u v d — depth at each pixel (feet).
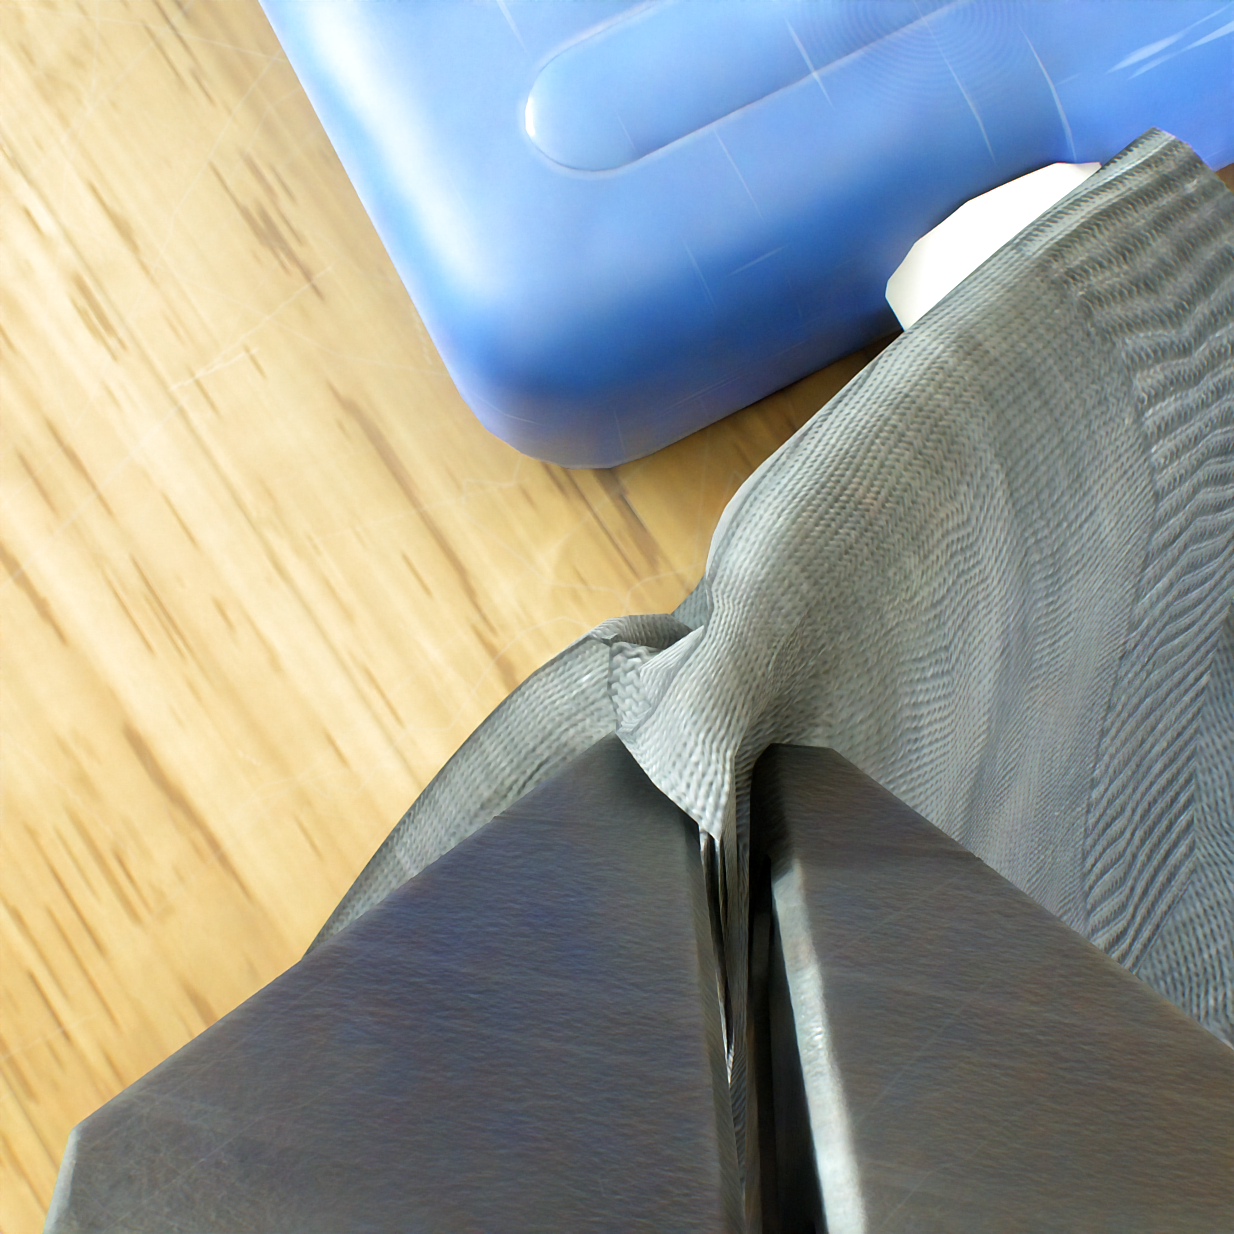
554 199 0.926
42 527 1.022
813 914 0.536
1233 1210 0.457
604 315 0.919
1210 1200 0.459
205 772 0.994
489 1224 0.434
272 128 1.053
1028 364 0.714
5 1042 0.977
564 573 0.999
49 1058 0.974
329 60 0.956
